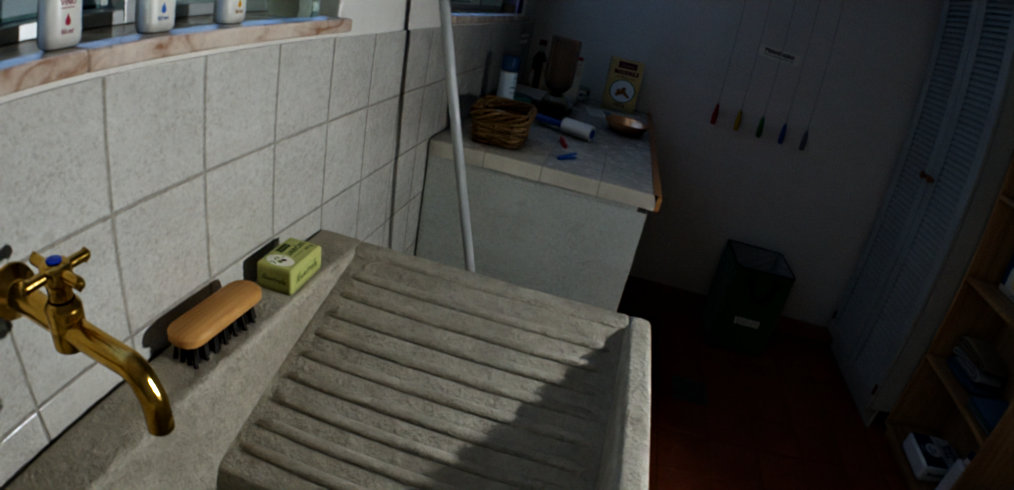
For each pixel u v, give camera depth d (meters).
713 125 2.420
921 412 1.900
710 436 1.883
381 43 0.989
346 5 0.836
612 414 0.705
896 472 1.770
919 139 2.040
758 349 2.397
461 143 1.124
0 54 0.333
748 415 2.028
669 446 1.808
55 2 0.337
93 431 0.446
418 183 1.440
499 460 0.669
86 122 0.410
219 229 0.665
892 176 2.285
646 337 0.825
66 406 0.440
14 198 0.346
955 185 1.711
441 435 0.687
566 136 1.727
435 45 1.274
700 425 1.933
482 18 1.534
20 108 0.331
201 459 0.568
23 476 0.363
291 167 0.806
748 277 2.284
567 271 1.481
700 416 1.982
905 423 1.936
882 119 2.207
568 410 0.728
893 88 2.141
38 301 0.343
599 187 1.369
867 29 2.081
